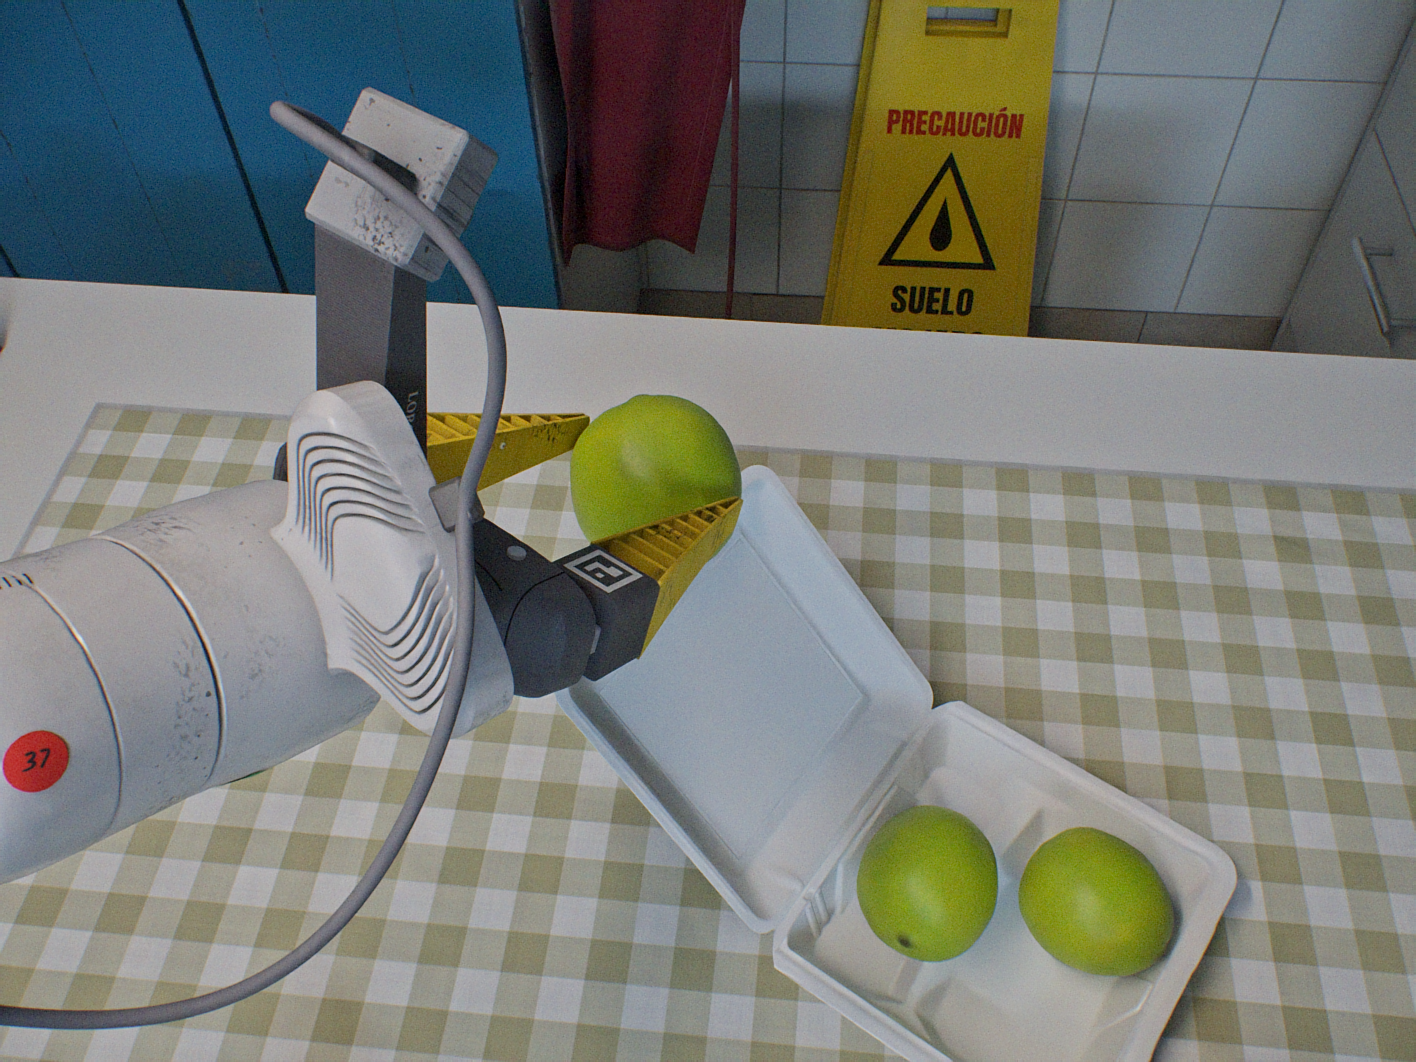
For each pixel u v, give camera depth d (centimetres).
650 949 64.8
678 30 123.7
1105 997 62.7
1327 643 75.4
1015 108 163.4
